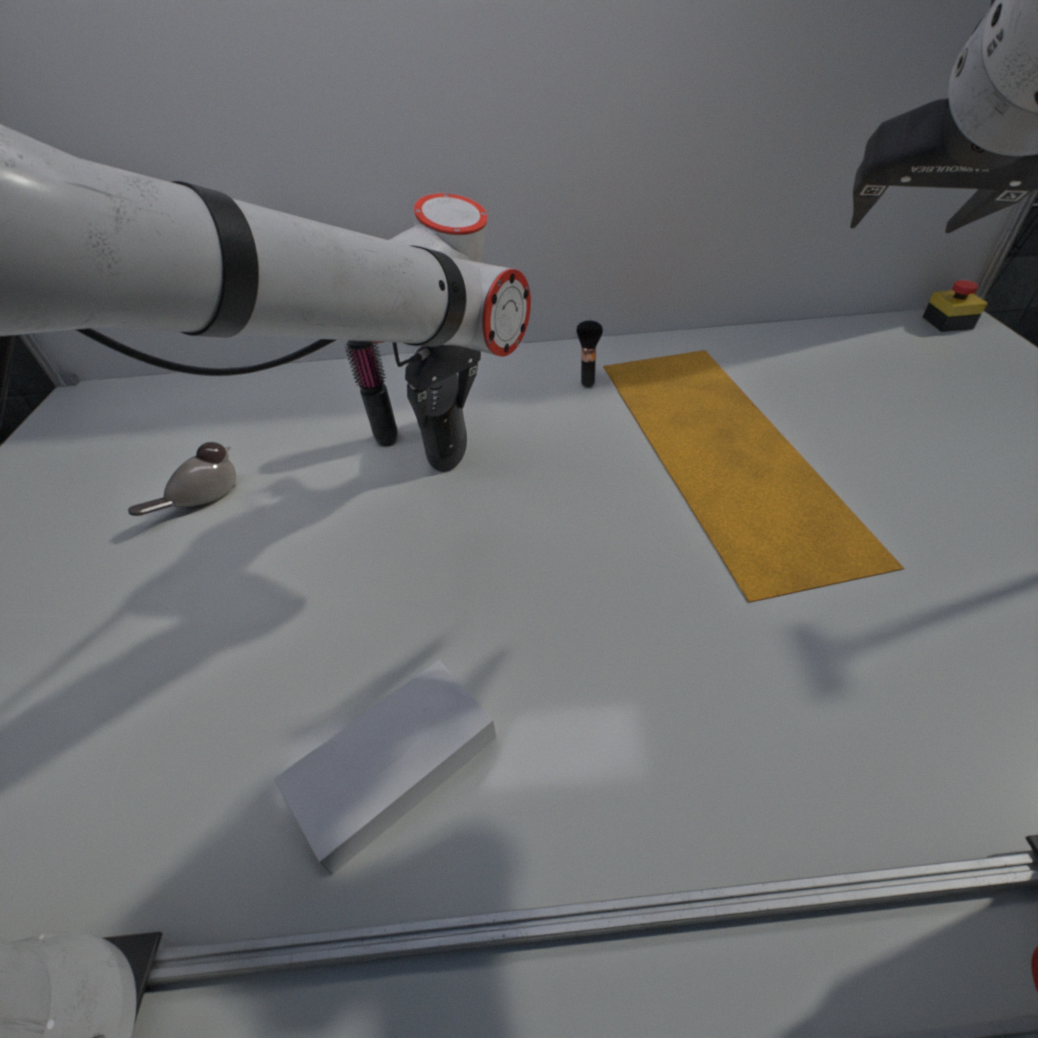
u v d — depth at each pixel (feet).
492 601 2.354
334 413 3.404
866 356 3.570
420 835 1.737
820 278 3.765
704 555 2.475
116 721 2.053
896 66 2.995
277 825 1.777
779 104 3.069
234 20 2.659
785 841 1.677
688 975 1.470
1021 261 6.468
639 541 2.552
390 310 1.385
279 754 1.937
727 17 2.800
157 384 3.749
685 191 3.330
